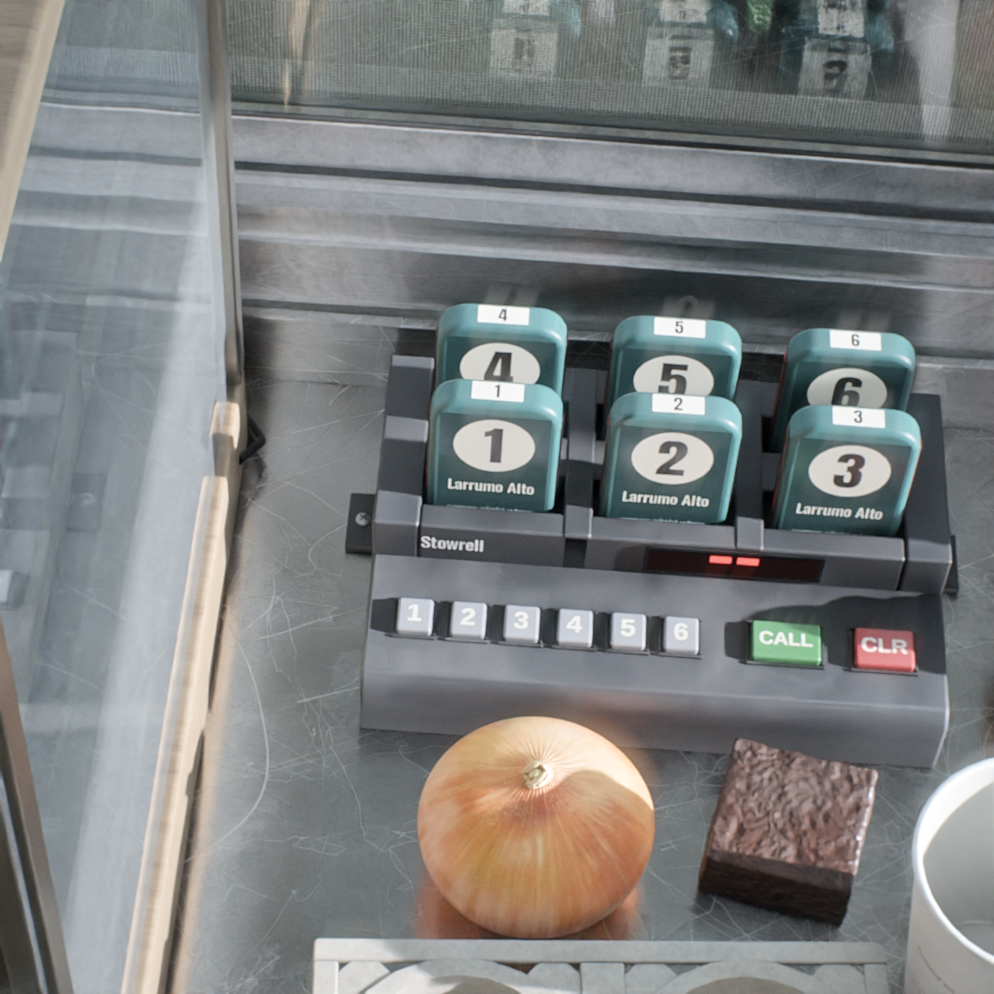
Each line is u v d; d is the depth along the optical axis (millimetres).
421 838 960
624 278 1098
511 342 1026
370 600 1038
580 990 922
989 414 1142
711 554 1038
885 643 1031
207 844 1004
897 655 1027
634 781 971
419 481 1049
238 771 1026
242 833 1008
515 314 1025
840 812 993
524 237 1086
